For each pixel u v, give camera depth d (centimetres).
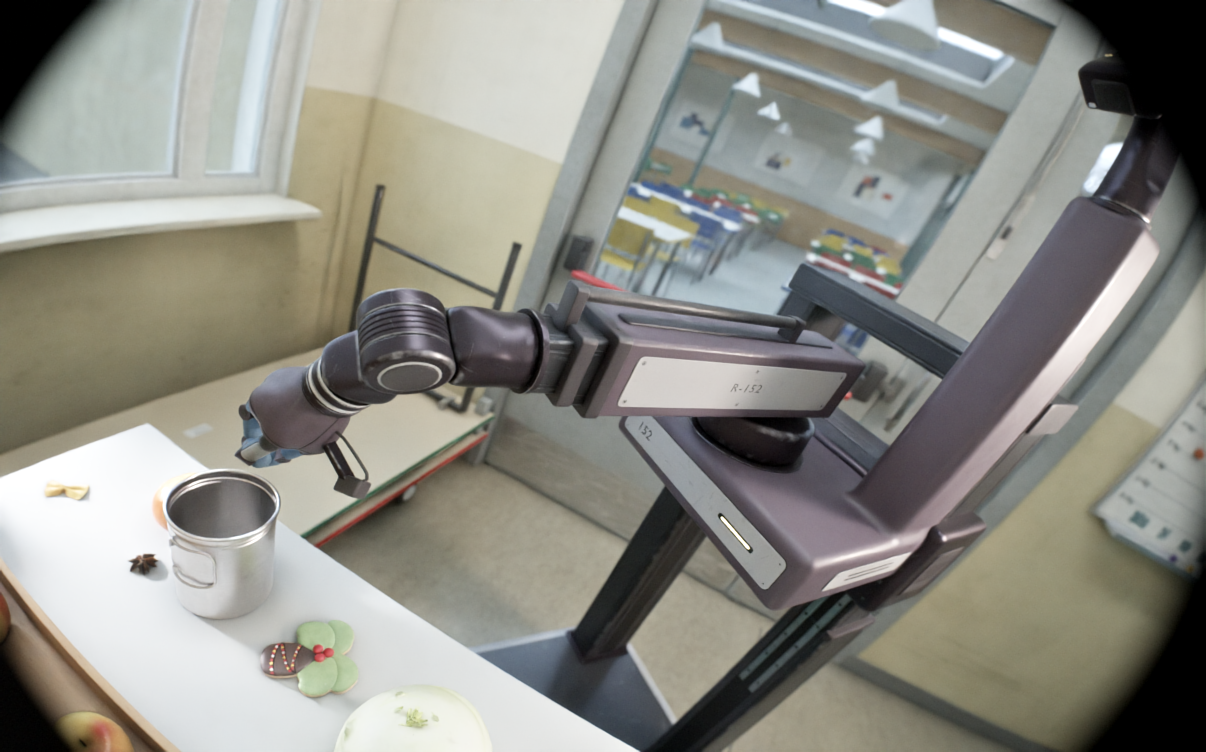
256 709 46.3
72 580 49.5
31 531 51.8
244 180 165.4
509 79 163.4
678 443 68.9
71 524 54.8
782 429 65.8
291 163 171.1
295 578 60.2
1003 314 52.6
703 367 53.1
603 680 130.2
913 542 63.2
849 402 162.2
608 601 126.3
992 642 163.3
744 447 66.0
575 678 128.4
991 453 57.9
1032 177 124.2
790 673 84.4
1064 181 121.1
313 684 49.6
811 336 69.1
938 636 170.3
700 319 59.5
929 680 176.9
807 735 158.9
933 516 62.8
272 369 186.5
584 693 125.5
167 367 169.9
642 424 74.8
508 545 192.8
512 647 130.7
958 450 55.9
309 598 58.6
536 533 202.4
